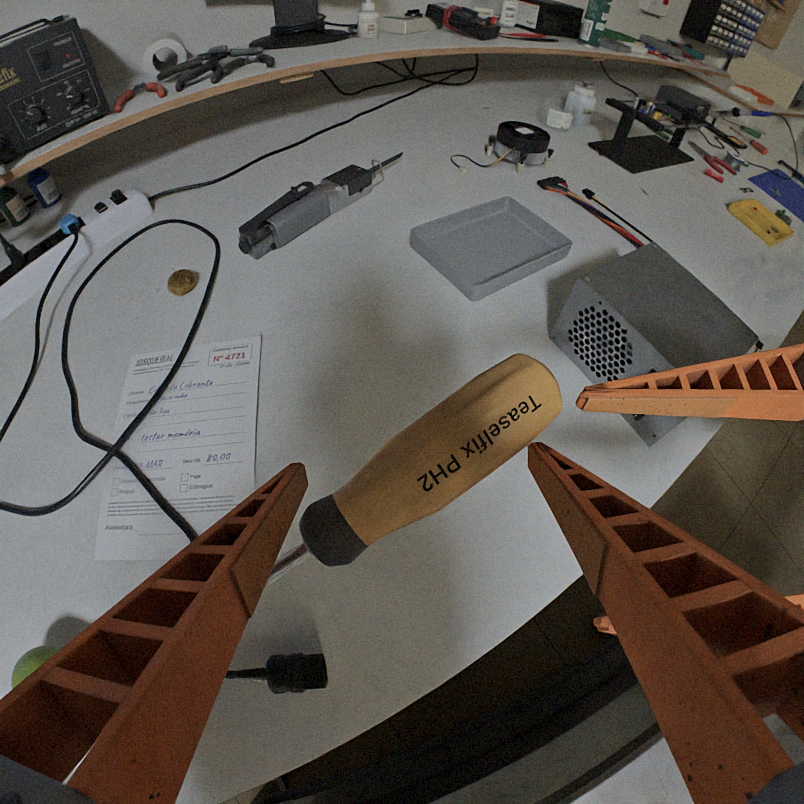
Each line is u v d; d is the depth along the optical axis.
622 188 0.583
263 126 0.667
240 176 0.556
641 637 0.057
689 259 0.489
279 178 0.548
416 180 0.546
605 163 0.632
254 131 0.655
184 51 0.453
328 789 0.557
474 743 0.610
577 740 0.531
